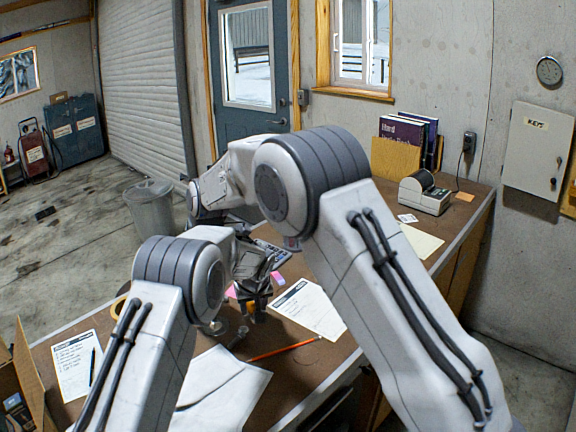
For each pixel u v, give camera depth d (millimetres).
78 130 4759
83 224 3211
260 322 676
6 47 3472
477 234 1489
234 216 3285
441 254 1084
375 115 1888
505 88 1336
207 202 501
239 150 363
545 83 1170
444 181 1605
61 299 2183
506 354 1734
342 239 269
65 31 4219
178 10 2645
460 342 255
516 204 1507
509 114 1373
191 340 333
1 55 3456
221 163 434
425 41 1508
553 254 1433
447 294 1379
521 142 1299
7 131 4037
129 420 221
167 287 316
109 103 4608
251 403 638
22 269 2470
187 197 558
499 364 1679
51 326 1922
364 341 286
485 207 1416
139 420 227
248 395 656
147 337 279
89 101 4738
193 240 357
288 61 2138
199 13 2546
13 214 3474
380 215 289
